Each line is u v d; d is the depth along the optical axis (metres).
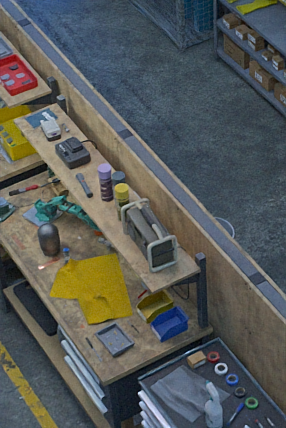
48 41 6.369
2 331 6.728
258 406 5.227
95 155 5.830
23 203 6.218
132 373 5.559
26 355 6.602
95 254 5.951
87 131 6.141
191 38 8.700
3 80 6.267
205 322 5.580
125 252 5.343
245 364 5.523
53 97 6.270
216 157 7.864
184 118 8.160
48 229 5.826
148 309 5.680
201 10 8.729
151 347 5.512
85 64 8.608
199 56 8.694
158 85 8.431
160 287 5.189
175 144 7.956
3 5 6.626
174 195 5.479
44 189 6.300
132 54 8.704
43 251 5.909
